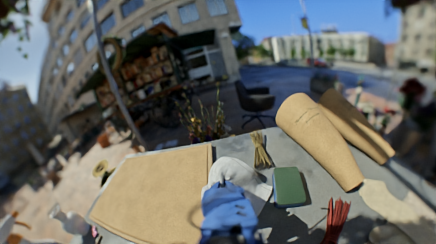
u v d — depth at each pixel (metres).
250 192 0.200
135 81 2.255
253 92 1.993
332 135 0.155
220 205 0.123
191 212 0.065
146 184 0.285
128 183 0.296
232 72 6.900
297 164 0.228
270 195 0.191
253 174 0.062
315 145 0.187
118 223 0.158
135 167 0.374
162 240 0.133
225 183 0.210
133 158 0.439
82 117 5.343
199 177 0.277
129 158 0.447
